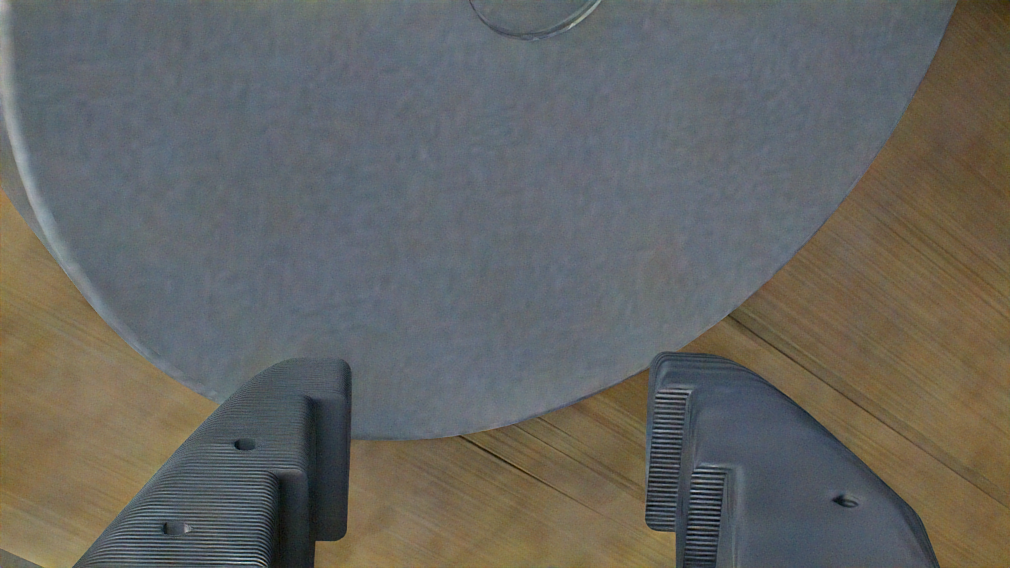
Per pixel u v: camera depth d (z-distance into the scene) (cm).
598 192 24.4
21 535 25.1
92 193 21.6
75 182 21.5
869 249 29.1
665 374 16.8
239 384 23.4
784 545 14.9
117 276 22.1
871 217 28.9
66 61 20.9
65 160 21.3
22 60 20.7
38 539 25.3
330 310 23.5
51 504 25.1
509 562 28.7
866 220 28.9
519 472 28.1
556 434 28.1
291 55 21.9
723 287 25.8
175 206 22.1
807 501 15.3
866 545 14.9
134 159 21.7
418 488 27.4
